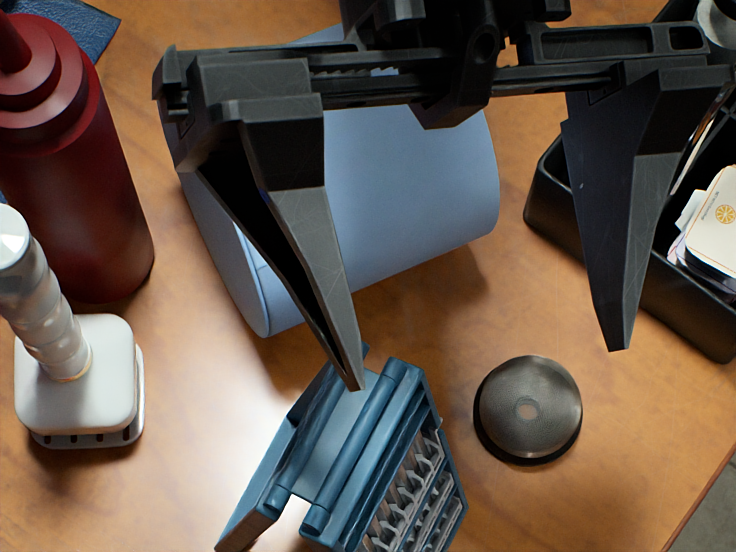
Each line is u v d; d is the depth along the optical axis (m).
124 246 0.607
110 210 0.571
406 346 0.656
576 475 0.646
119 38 0.682
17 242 0.467
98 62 0.679
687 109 0.381
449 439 0.647
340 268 0.363
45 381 0.595
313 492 0.477
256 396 0.648
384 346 0.655
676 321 0.649
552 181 0.617
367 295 0.660
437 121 0.385
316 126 0.341
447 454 0.567
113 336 0.608
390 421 0.487
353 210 0.563
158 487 0.638
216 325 0.654
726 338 0.630
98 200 0.556
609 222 0.402
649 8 0.697
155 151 0.671
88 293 0.637
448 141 0.565
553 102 0.684
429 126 0.390
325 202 0.357
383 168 0.560
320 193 0.356
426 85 0.376
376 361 0.654
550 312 0.662
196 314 0.655
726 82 0.380
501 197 0.673
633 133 0.387
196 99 0.343
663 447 0.650
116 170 0.555
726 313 0.610
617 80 0.392
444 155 0.566
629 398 0.655
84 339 0.584
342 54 0.355
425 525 0.588
